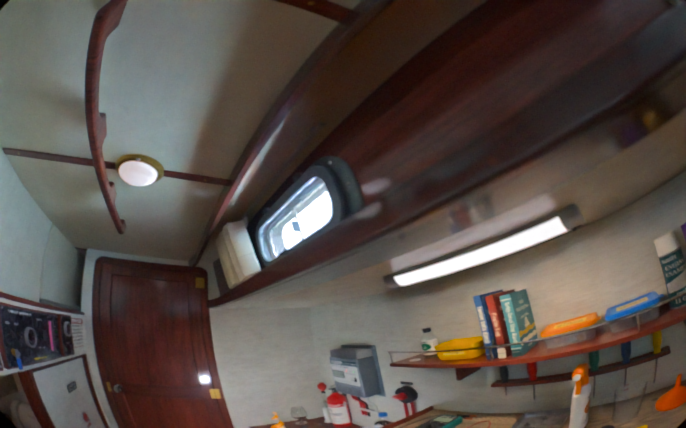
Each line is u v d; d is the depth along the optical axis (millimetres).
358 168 478
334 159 521
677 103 84
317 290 757
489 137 206
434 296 870
